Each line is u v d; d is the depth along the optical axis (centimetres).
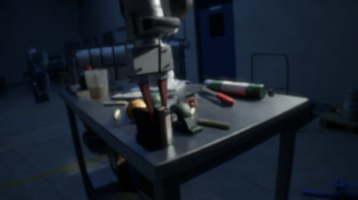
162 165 45.5
